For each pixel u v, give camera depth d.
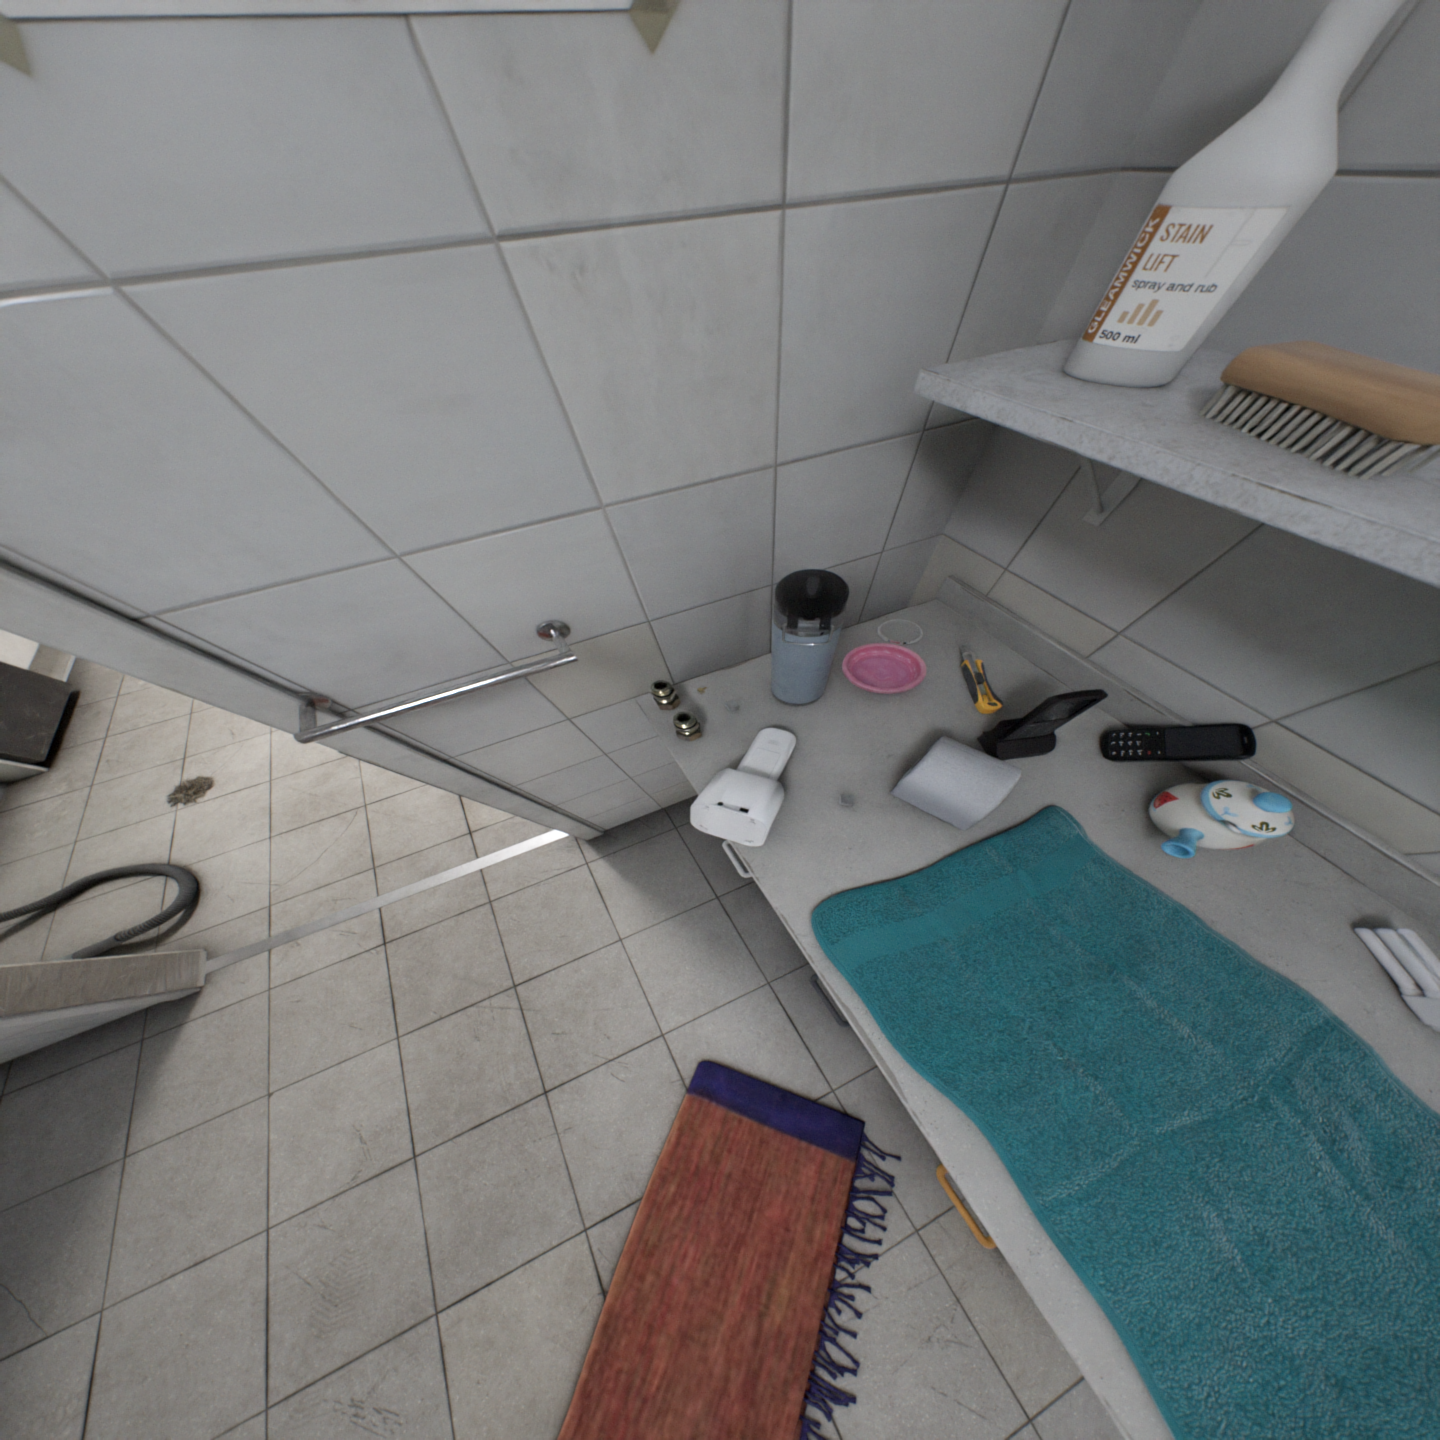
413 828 1.452
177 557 0.335
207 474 0.301
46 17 0.169
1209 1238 0.330
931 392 0.370
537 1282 0.865
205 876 1.384
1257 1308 0.311
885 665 0.685
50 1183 0.979
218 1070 1.088
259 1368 0.818
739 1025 1.098
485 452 0.355
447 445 0.341
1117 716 0.611
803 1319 0.817
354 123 0.212
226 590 0.368
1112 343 0.310
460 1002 1.152
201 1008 1.169
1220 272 0.263
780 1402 0.765
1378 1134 0.359
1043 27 0.273
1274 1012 0.411
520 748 0.773
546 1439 0.760
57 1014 0.961
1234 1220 0.336
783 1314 0.822
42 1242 0.925
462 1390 0.794
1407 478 0.236
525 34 0.209
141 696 1.864
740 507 0.504
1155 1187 0.348
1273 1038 0.400
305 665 0.460
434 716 0.610
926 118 0.288
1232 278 0.264
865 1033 0.418
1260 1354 0.300
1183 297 0.277
